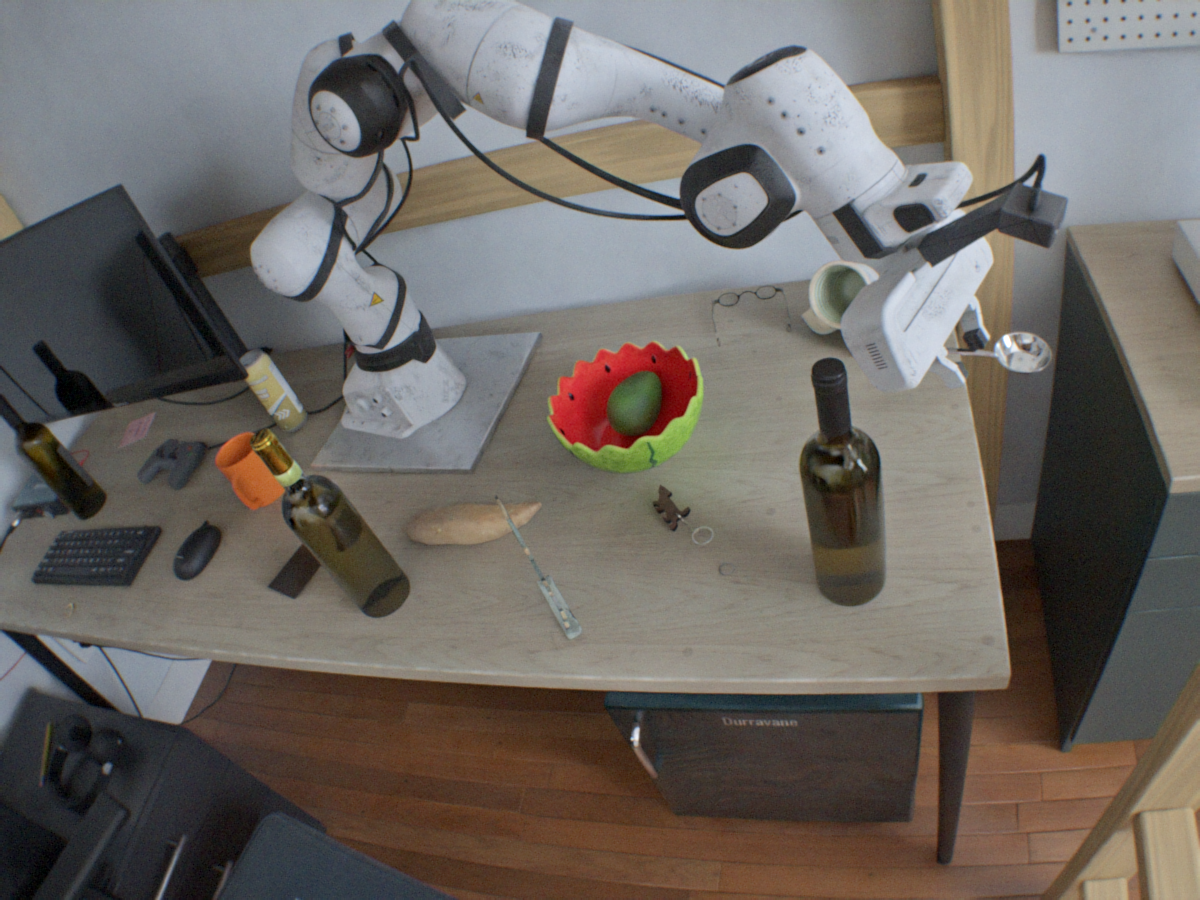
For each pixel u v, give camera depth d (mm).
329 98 717
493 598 960
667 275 1328
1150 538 818
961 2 831
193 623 1083
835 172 590
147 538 1239
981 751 1324
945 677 720
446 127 1197
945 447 918
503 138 1195
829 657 775
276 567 1117
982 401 1267
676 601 881
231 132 1261
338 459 1234
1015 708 1358
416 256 1395
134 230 1008
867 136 586
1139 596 883
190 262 1416
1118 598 947
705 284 1326
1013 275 1091
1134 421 859
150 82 1205
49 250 1046
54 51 1176
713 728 1083
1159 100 920
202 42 1139
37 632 1207
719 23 1005
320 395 1416
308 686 1898
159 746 1240
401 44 682
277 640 1012
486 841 1486
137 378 1226
